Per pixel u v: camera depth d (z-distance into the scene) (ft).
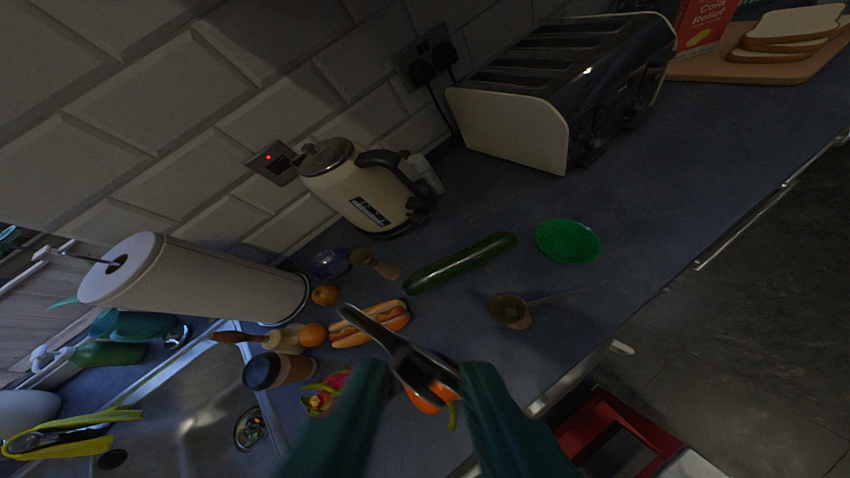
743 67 1.633
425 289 1.491
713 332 3.181
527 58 1.507
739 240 3.600
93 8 0.988
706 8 1.573
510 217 1.690
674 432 2.851
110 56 1.087
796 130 1.372
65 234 1.361
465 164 2.114
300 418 1.447
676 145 1.563
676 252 1.257
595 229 1.454
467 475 1.428
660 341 3.306
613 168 1.625
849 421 2.506
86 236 1.410
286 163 1.721
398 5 1.529
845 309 2.910
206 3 1.133
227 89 1.347
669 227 1.328
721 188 1.344
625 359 3.328
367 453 0.187
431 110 2.111
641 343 3.360
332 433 0.181
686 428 2.837
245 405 2.200
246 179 1.684
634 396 3.115
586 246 1.420
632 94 1.491
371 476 1.189
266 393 1.594
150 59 1.147
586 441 2.554
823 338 2.849
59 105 1.095
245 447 2.009
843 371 2.681
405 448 1.203
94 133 1.195
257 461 1.915
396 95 1.880
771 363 2.881
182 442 2.163
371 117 1.869
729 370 2.962
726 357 3.026
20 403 2.003
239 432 2.094
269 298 1.666
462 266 1.460
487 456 0.186
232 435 2.095
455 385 0.381
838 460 2.413
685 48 1.779
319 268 1.980
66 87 1.070
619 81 1.327
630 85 1.411
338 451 0.166
